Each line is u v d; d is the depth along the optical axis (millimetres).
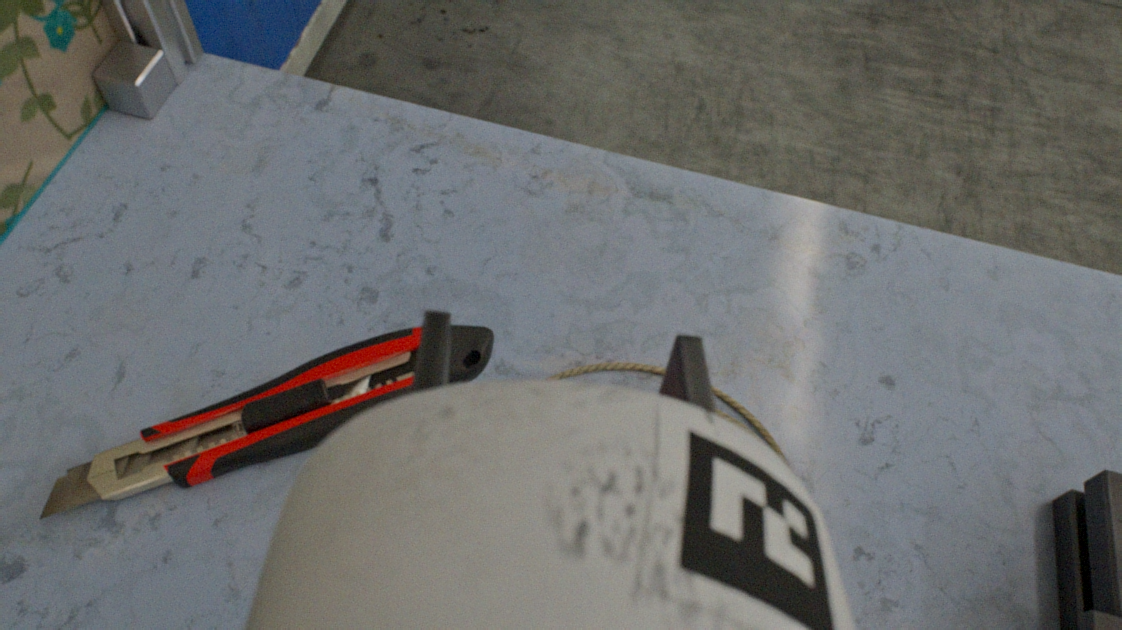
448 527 87
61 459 367
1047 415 412
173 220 438
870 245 461
